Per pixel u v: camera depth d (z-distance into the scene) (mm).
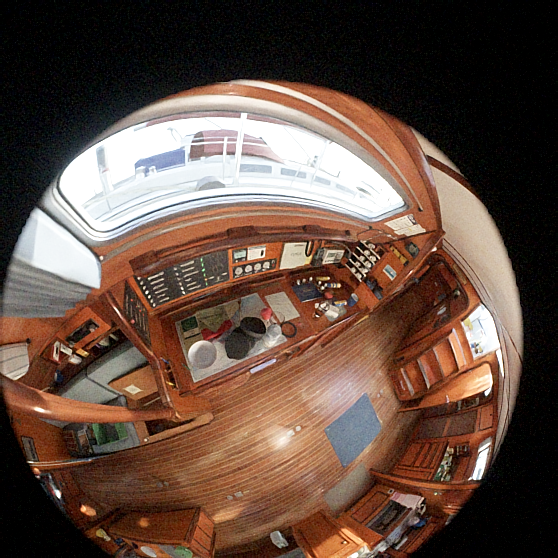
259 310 1001
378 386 1804
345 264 1021
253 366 839
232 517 899
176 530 413
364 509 768
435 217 171
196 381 764
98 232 104
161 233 202
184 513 707
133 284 514
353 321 1299
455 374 849
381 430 1523
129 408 262
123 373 820
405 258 590
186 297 756
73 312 214
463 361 764
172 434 1015
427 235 368
